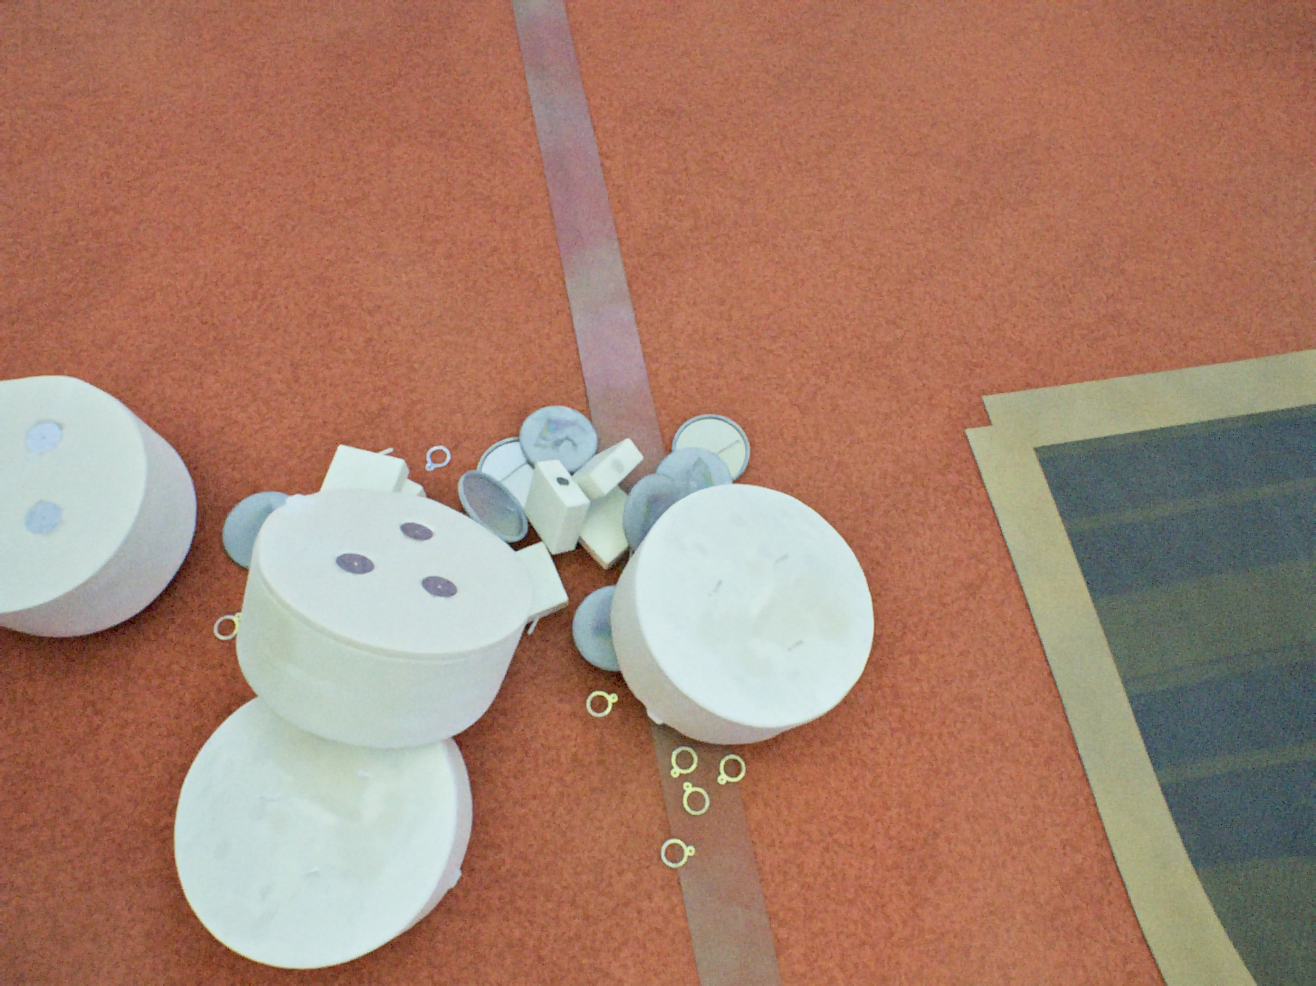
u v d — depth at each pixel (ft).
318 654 1.261
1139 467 2.005
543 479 1.718
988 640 1.821
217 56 2.283
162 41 2.285
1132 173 2.368
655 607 1.478
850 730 1.729
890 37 2.500
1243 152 2.419
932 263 2.189
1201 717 1.787
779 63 2.421
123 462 1.532
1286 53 2.550
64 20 2.271
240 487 1.828
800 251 2.172
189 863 1.349
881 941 1.584
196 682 1.669
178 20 2.317
